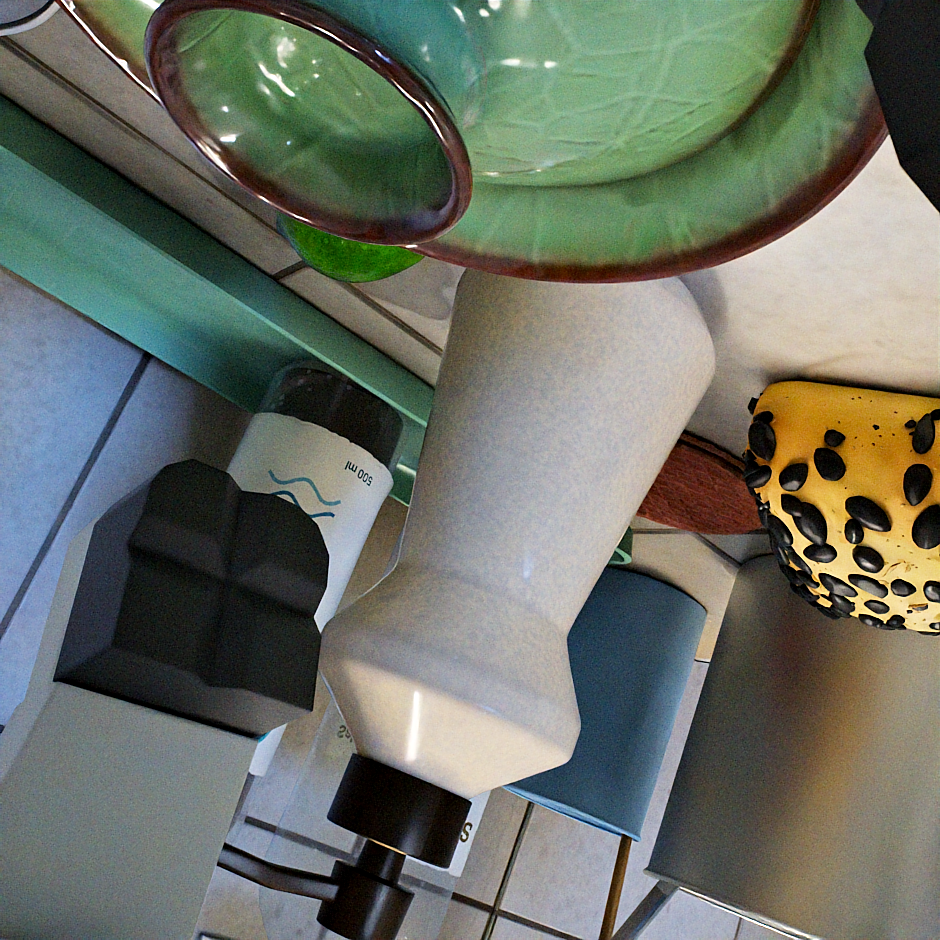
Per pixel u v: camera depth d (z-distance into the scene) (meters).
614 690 0.492
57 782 0.077
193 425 0.465
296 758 0.486
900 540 0.261
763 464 0.279
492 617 0.228
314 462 0.384
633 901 0.607
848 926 0.342
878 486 0.262
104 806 0.079
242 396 0.448
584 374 0.240
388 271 0.234
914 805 0.356
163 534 0.079
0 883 0.075
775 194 0.116
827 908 0.344
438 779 0.228
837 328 0.256
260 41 0.103
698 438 0.345
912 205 0.207
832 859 0.349
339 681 0.231
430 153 0.104
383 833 0.223
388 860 0.231
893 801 0.355
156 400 0.455
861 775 0.358
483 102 0.104
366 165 0.111
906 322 0.243
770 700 0.381
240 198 0.312
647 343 0.245
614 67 0.099
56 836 0.077
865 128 0.100
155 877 0.082
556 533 0.237
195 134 0.106
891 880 0.348
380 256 0.226
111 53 0.137
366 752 0.234
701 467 0.348
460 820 0.232
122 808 0.080
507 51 0.097
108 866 0.079
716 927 0.647
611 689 0.492
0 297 0.420
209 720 0.083
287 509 0.088
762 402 0.285
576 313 0.242
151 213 0.329
